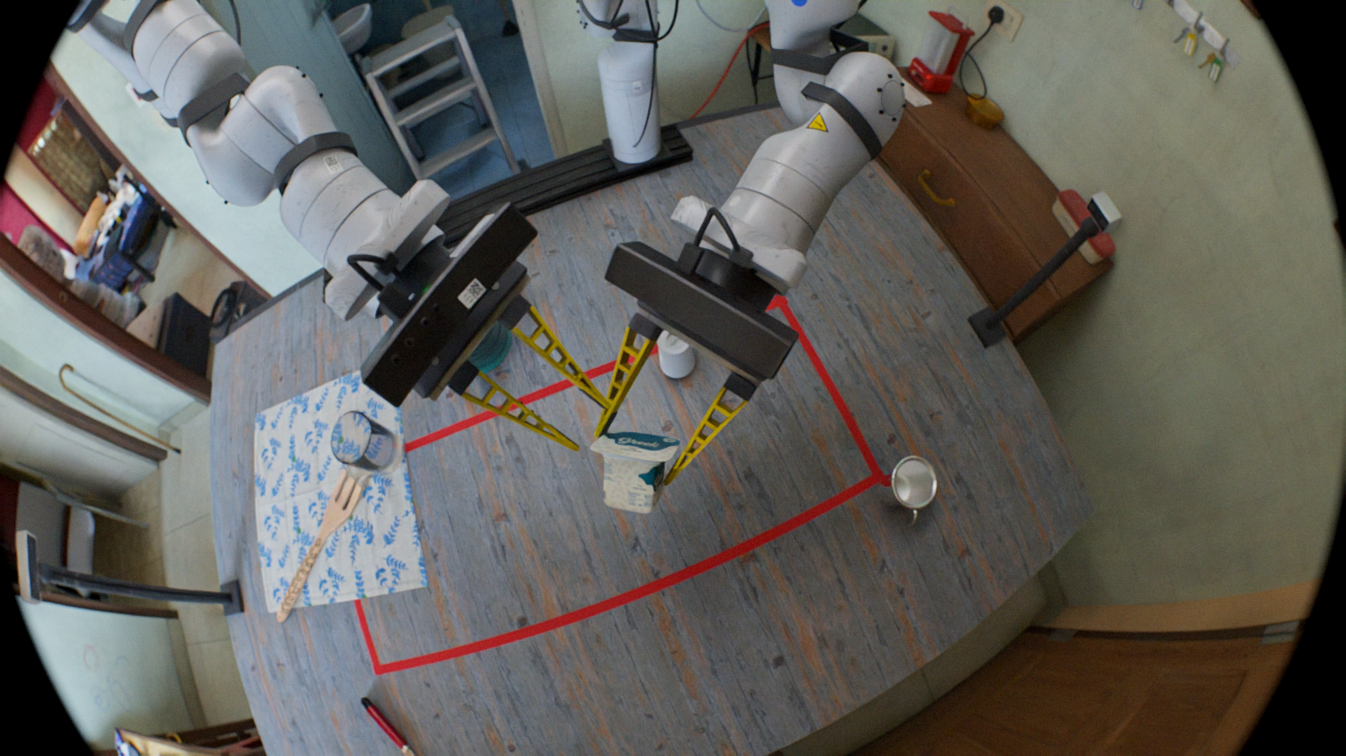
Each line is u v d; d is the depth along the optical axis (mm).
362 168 237
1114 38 442
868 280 687
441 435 603
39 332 527
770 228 291
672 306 269
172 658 920
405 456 590
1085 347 867
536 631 499
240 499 556
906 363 628
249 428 609
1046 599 1149
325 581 511
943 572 506
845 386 617
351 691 446
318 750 394
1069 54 576
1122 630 693
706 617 504
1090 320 828
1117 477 819
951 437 580
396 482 575
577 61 1151
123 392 1085
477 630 497
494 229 222
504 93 2279
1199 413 530
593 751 434
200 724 850
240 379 650
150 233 1942
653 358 642
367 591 510
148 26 96
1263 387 339
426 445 598
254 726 920
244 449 593
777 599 510
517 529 552
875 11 1069
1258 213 277
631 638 496
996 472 555
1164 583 631
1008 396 600
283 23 860
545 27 1009
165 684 792
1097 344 823
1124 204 619
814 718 443
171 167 683
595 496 568
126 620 751
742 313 254
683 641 493
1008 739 662
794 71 297
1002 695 870
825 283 685
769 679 469
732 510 557
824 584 514
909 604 494
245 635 459
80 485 986
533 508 563
